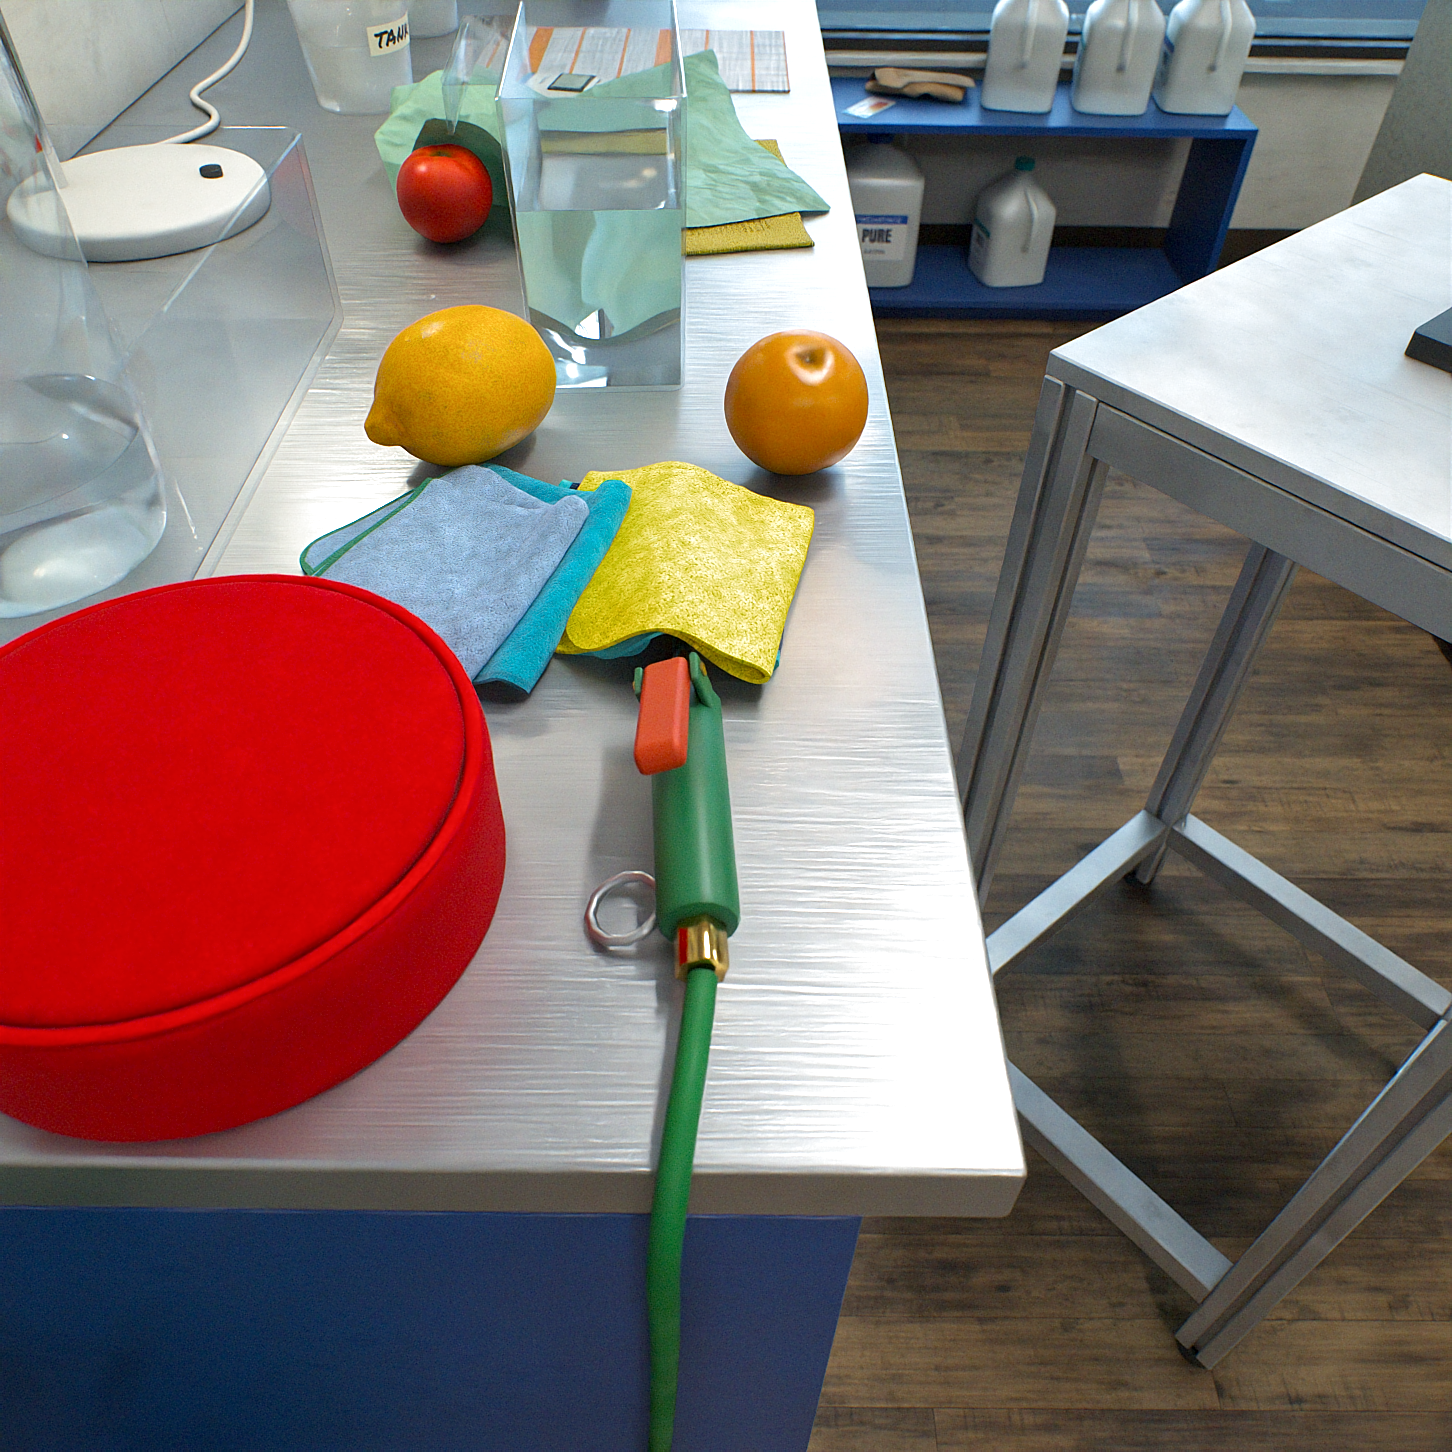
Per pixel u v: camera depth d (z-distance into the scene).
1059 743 1.699
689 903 0.363
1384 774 1.662
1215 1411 1.082
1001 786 0.947
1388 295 0.758
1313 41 2.548
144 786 0.340
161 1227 0.360
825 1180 0.332
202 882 0.318
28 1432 0.537
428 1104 0.342
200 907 0.312
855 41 2.532
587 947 0.382
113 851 0.323
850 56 2.517
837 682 0.474
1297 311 0.740
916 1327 1.132
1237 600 1.188
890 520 0.555
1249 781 1.650
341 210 0.814
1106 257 2.766
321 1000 0.314
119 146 0.899
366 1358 0.453
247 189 0.791
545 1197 0.342
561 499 0.493
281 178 0.855
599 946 0.382
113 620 0.398
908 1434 1.067
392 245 0.773
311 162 0.878
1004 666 0.871
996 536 2.061
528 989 0.370
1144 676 1.804
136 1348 0.446
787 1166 0.331
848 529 0.549
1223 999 1.397
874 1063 0.353
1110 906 1.492
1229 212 2.452
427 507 0.530
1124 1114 1.291
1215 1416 1.079
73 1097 0.308
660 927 0.371
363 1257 0.377
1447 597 0.582
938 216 2.788
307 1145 0.333
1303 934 1.326
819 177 0.867
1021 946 1.284
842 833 0.417
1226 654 1.238
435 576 0.494
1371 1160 0.809
